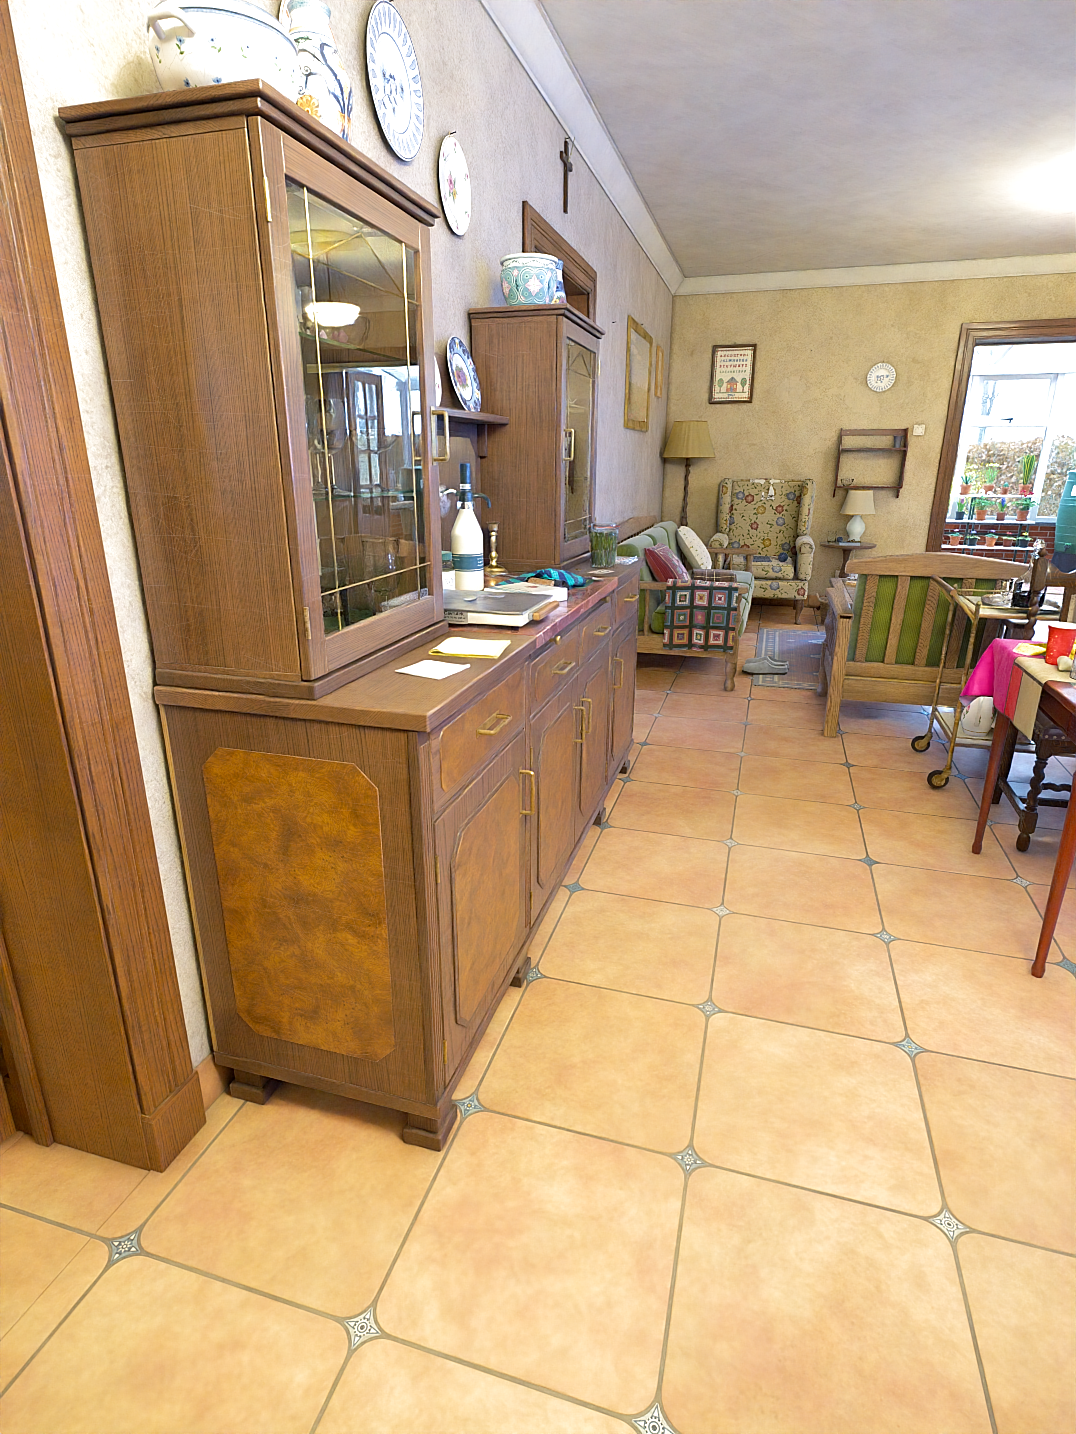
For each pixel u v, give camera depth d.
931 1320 1.211
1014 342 6.191
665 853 2.635
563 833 2.209
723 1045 1.774
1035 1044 1.781
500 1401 1.105
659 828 2.813
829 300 6.270
